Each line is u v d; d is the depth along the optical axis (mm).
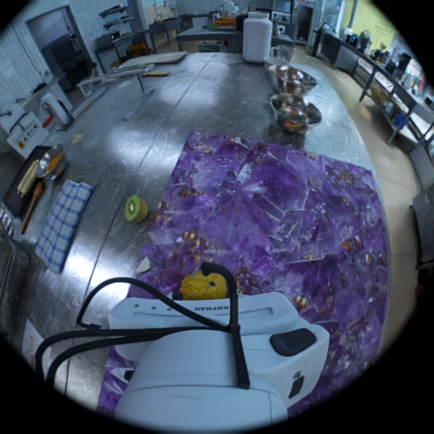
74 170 428
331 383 95
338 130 416
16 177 455
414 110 802
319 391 92
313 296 211
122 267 277
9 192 422
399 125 1084
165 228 311
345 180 320
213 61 760
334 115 458
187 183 359
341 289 203
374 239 233
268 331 96
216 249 282
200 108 507
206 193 342
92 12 1714
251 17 510
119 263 282
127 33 2676
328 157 361
